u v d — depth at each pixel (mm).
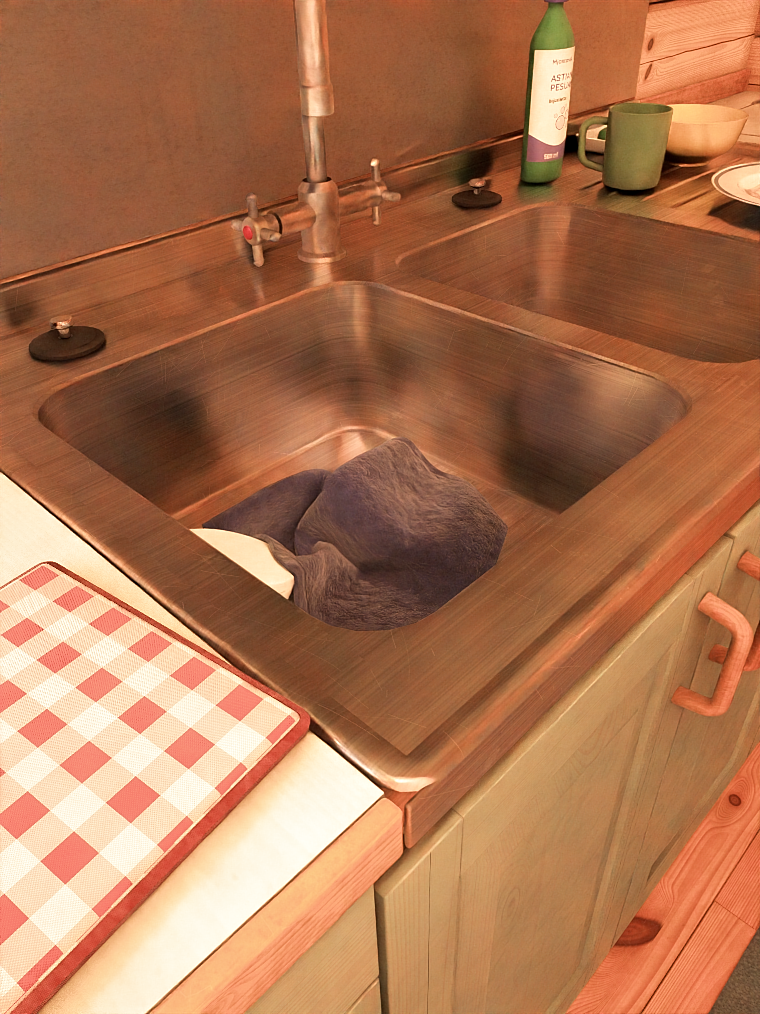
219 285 805
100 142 718
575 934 809
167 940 284
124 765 328
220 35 758
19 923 277
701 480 504
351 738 350
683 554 461
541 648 390
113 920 282
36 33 646
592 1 1134
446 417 799
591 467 698
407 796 412
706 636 685
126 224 767
